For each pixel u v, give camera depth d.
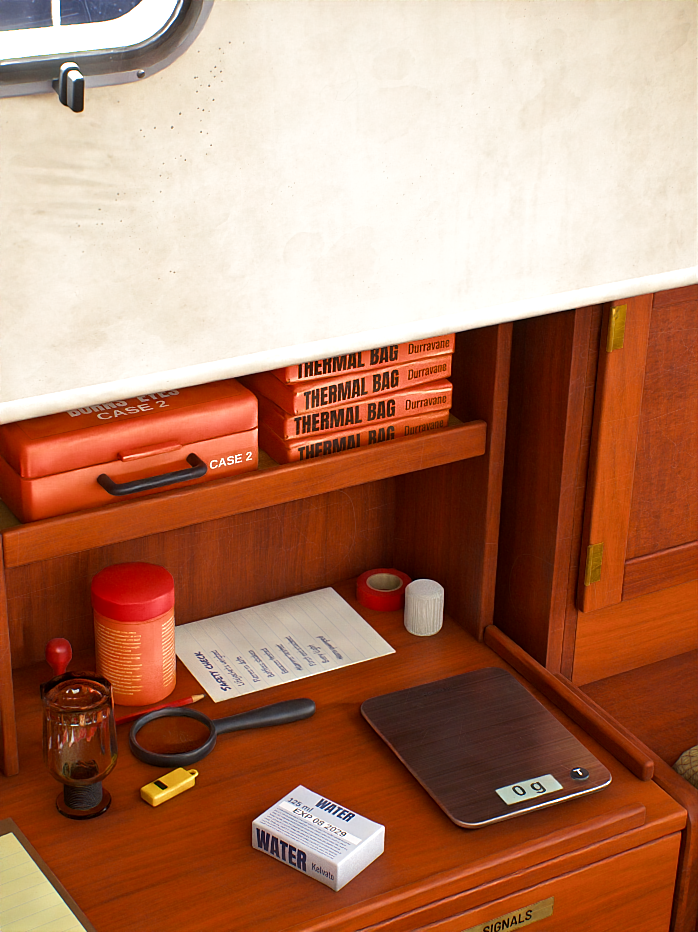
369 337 1.400
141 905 1.525
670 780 1.722
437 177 1.341
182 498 1.648
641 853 1.652
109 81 1.147
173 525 1.655
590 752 1.736
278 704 1.767
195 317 1.306
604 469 1.770
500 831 1.624
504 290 1.447
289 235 1.303
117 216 1.220
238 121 1.223
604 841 1.617
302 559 1.976
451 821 1.636
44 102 1.141
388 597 1.953
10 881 1.543
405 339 1.422
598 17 1.326
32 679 1.828
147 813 1.637
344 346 1.393
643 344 1.726
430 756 1.694
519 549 1.867
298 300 1.345
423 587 1.910
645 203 1.468
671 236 1.507
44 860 1.575
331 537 1.984
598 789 1.658
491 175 1.366
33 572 1.808
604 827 1.607
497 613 1.935
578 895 1.631
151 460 1.646
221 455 1.684
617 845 1.627
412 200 1.342
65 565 1.824
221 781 1.682
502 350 1.755
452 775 1.668
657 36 1.366
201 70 1.184
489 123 1.334
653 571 1.867
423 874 1.569
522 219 1.410
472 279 1.422
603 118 1.388
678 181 1.472
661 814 1.652
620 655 1.921
